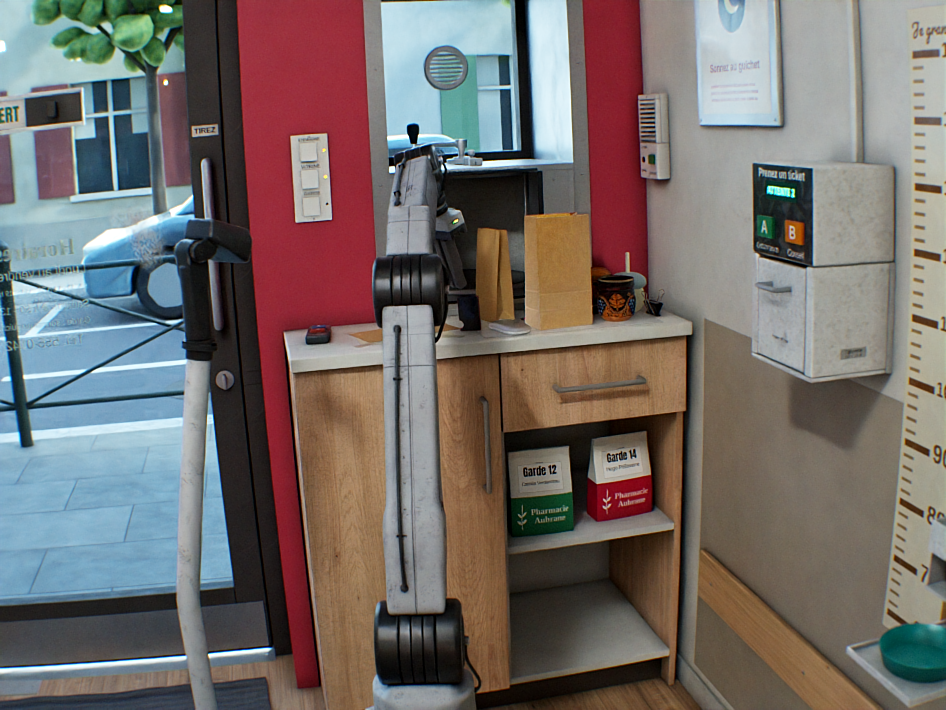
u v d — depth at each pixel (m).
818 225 1.451
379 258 1.681
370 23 2.261
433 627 1.541
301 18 2.228
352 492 2.179
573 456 2.797
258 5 2.201
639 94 2.434
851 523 1.680
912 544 1.496
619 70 2.411
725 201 2.068
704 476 2.297
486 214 2.811
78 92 2.335
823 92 1.642
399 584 1.553
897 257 1.488
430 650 1.528
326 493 2.167
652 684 2.500
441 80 2.703
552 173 2.429
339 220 2.343
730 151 2.019
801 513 1.857
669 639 2.463
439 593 1.550
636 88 2.429
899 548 1.533
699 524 2.344
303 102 2.269
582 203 2.457
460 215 2.113
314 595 2.232
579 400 2.248
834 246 1.464
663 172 2.325
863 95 1.524
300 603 2.515
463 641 1.566
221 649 2.709
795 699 1.903
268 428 2.407
